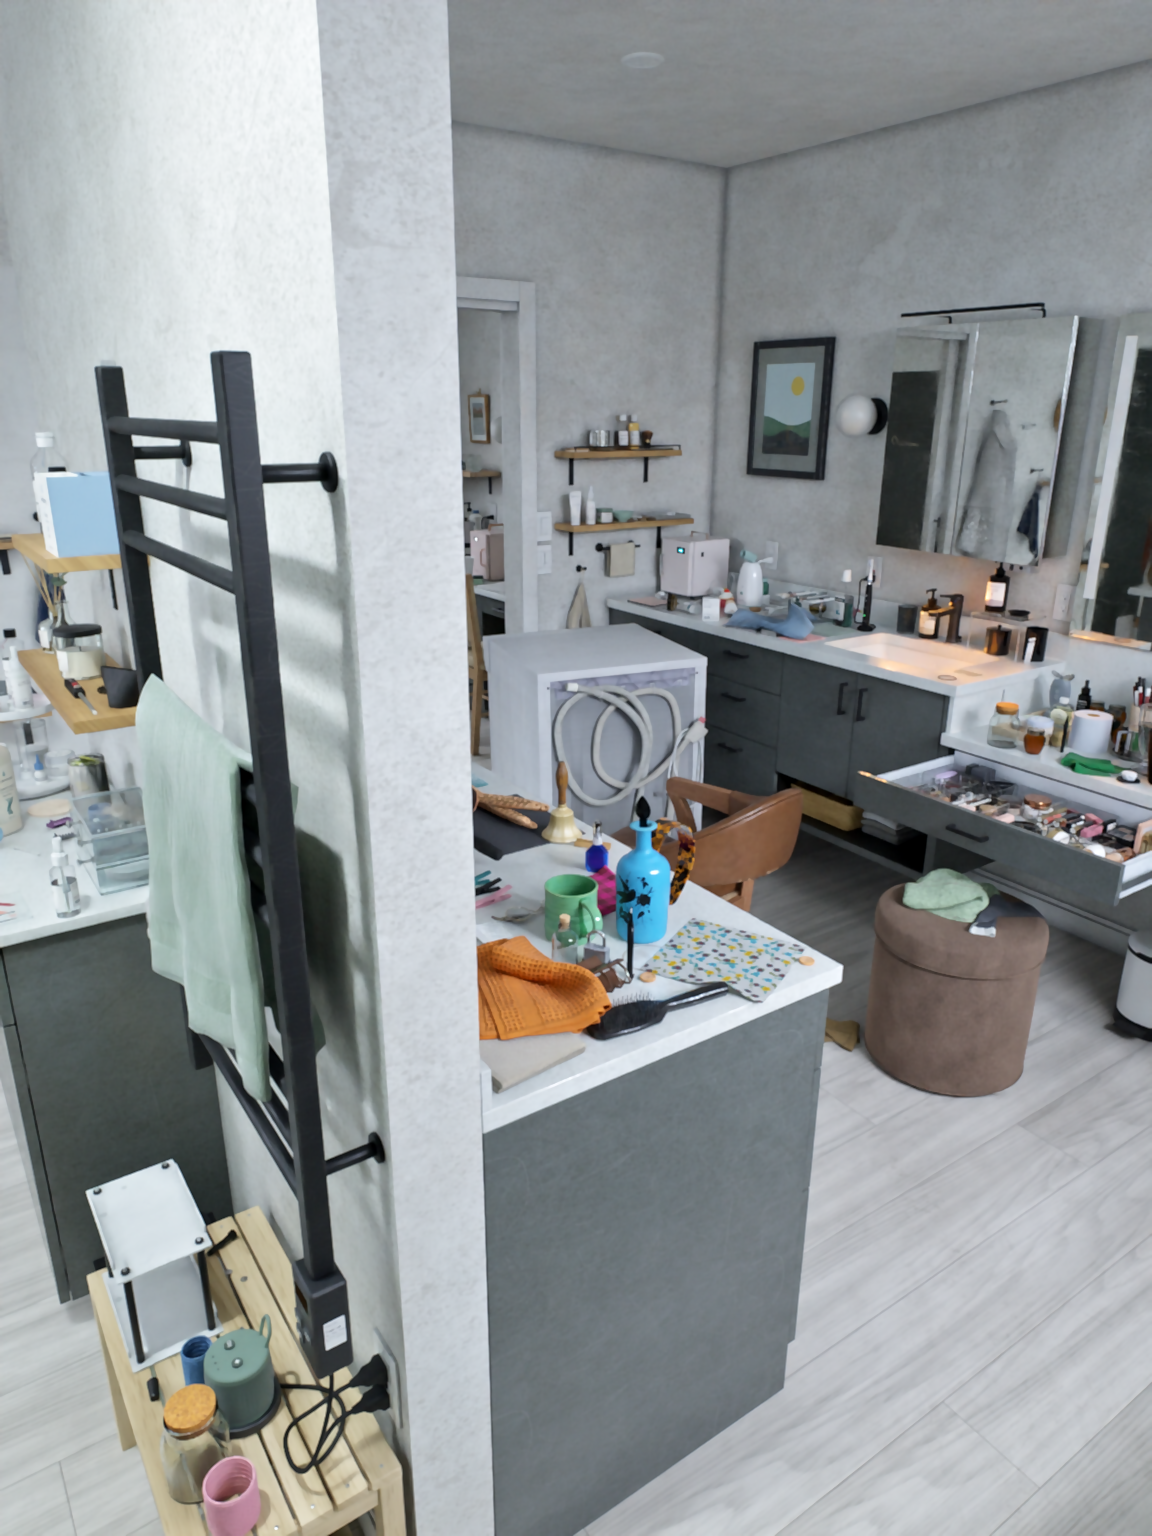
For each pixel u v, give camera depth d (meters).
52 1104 1.842
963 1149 2.510
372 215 0.914
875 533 3.924
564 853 2.036
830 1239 2.235
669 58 2.887
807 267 3.958
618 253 4.029
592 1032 1.441
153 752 1.334
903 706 3.274
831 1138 2.544
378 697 1.047
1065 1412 1.853
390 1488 1.376
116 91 1.350
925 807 2.758
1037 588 3.424
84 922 1.775
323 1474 1.366
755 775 3.902
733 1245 1.674
